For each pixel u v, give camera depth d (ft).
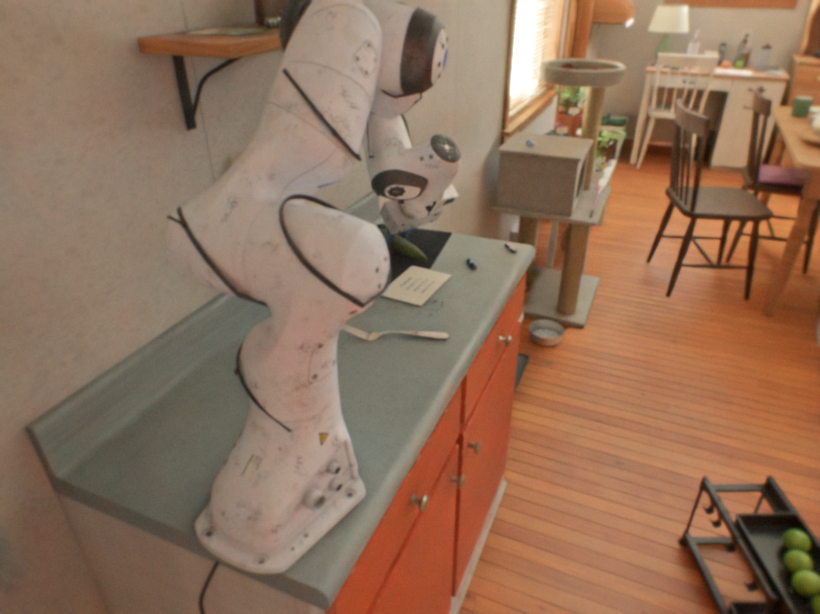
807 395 7.364
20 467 2.495
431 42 2.319
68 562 2.832
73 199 2.476
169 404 3.018
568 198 7.940
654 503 5.885
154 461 2.671
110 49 2.497
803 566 4.219
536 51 10.265
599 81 7.591
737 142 14.705
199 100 3.023
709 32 15.238
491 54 7.451
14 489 2.490
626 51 16.201
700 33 15.326
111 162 2.612
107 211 2.643
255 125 3.471
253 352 2.112
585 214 8.134
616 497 5.952
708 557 5.347
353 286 1.831
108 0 2.444
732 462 6.370
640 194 13.856
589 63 8.426
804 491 6.019
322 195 4.330
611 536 5.544
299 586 2.166
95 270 2.646
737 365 7.918
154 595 2.768
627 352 8.187
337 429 2.378
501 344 4.385
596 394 7.384
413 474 2.925
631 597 5.009
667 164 15.954
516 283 4.276
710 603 4.961
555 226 10.060
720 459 6.409
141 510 2.430
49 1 2.222
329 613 2.339
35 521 2.616
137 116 2.691
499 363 4.488
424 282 4.151
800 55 14.133
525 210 8.268
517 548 5.431
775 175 10.078
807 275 10.222
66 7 2.286
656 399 7.297
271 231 1.870
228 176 1.980
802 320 8.924
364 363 3.329
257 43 2.575
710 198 9.371
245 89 3.329
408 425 2.878
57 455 2.582
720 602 4.800
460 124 6.879
